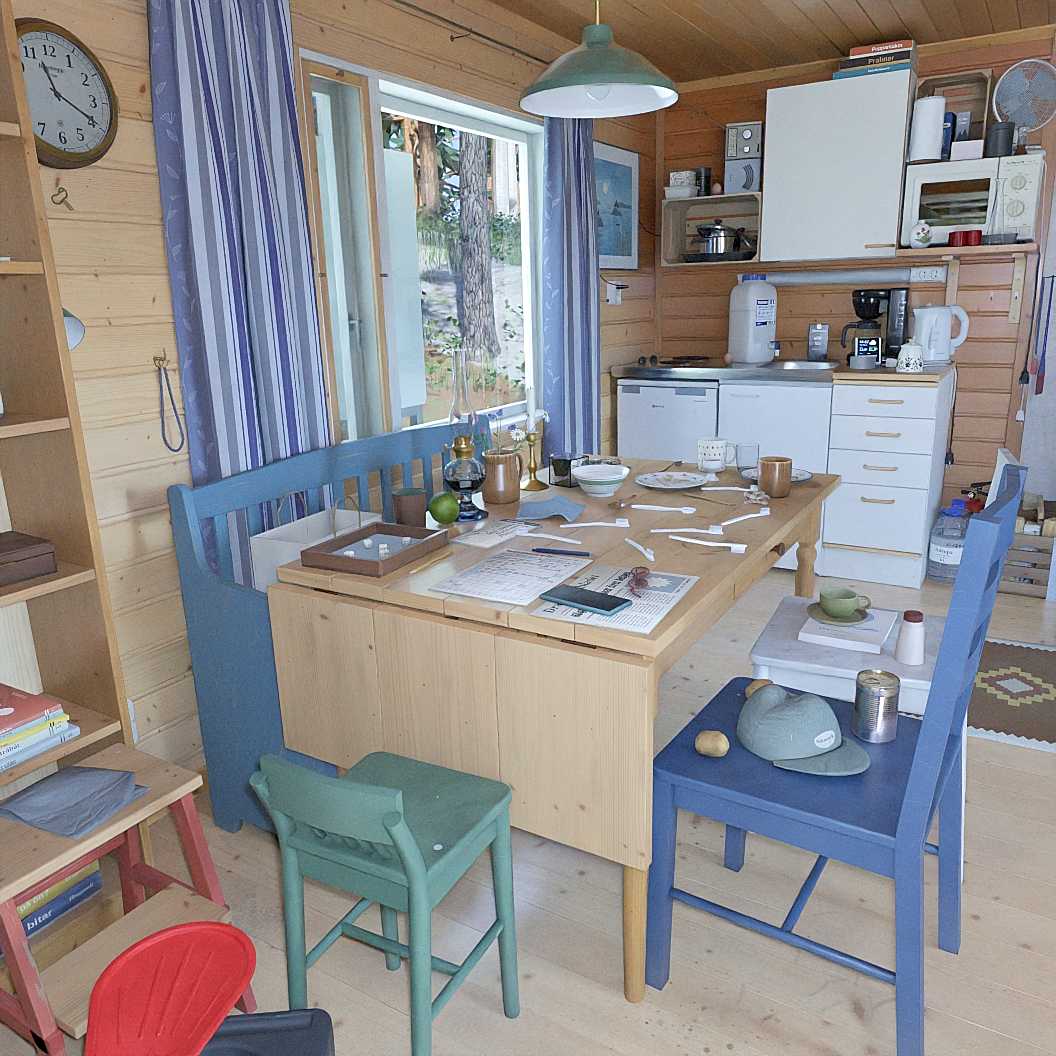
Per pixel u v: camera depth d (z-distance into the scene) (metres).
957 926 1.611
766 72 3.877
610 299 3.931
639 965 1.513
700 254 3.969
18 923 1.240
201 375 2.039
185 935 1.190
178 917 1.461
